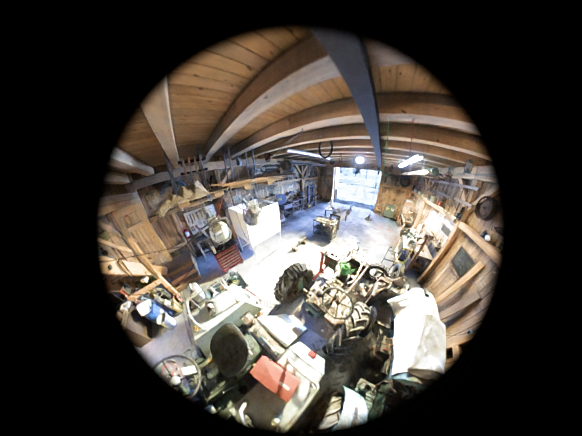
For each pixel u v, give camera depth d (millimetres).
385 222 6076
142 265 1241
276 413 311
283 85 482
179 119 676
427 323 690
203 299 1410
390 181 6066
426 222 3021
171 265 2496
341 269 2226
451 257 1405
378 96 623
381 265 2447
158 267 1855
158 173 1810
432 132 791
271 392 471
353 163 4384
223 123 1041
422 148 1363
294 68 349
